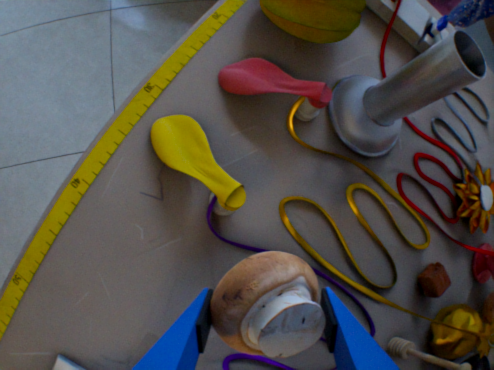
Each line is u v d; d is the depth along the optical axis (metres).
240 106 0.293
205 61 0.291
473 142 0.373
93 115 1.114
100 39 1.161
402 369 0.295
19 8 1.077
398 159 0.330
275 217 0.285
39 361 0.209
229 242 0.269
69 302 0.228
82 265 0.237
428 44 0.347
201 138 0.261
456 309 0.294
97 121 1.115
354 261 0.296
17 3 1.076
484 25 0.518
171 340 0.102
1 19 1.046
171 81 0.280
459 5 0.297
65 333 0.222
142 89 0.272
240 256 0.272
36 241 0.228
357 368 0.084
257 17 0.314
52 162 1.049
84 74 1.125
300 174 0.297
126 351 0.234
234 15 0.307
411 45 0.367
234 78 0.281
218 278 0.264
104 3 1.186
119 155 0.259
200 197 0.271
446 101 0.367
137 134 0.266
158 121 0.266
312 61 0.321
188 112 0.280
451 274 0.329
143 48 1.202
